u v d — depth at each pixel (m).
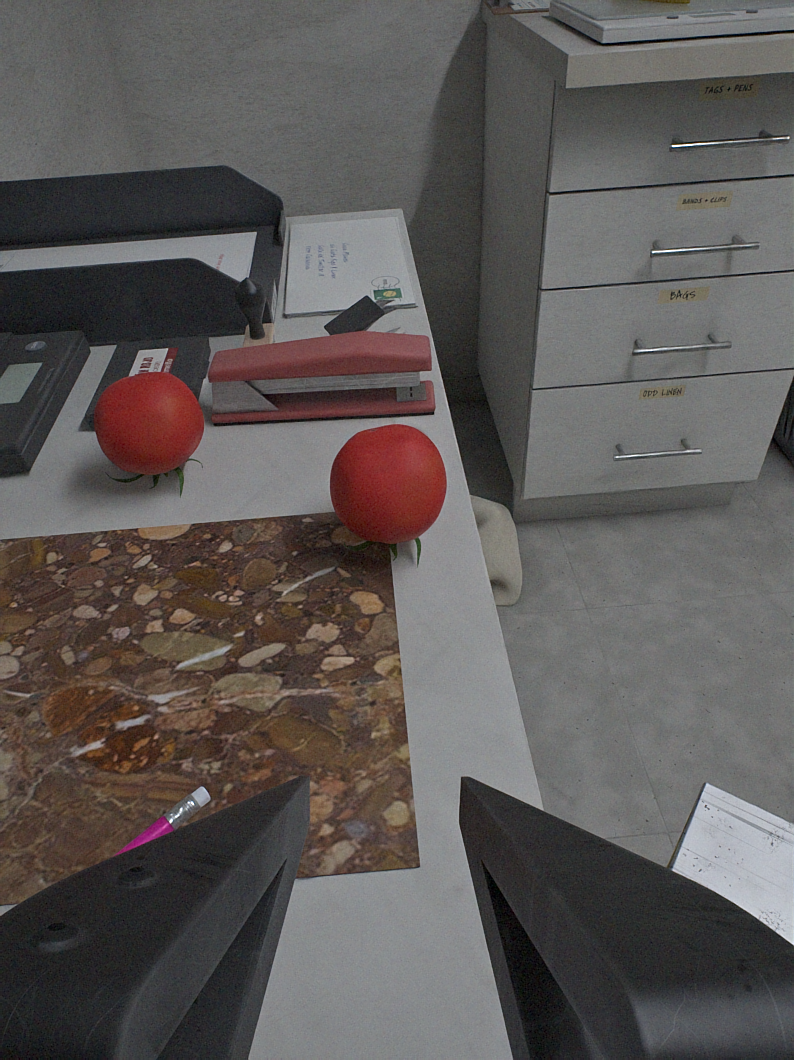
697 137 1.061
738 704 1.244
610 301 1.220
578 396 1.338
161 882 0.085
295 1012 0.233
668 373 1.319
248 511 0.424
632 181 1.095
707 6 0.980
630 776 1.155
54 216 0.760
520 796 0.284
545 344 1.264
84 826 0.282
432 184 1.642
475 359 1.939
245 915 0.097
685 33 0.932
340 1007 0.233
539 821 0.109
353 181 1.627
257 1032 0.229
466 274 1.785
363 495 0.346
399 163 1.609
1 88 0.954
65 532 0.418
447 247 1.738
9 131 0.966
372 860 0.267
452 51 1.477
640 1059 0.061
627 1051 0.064
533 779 0.289
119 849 0.275
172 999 0.071
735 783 1.137
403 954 0.244
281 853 0.116
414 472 0.346
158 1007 0.068
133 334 0.589
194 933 0.077
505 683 0.324
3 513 0.435
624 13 0.970
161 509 0.430
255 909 0.112
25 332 0.581
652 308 1.233
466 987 0.236
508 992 0.104
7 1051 0.060
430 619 0.355
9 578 0.390
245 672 0.334
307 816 0.136
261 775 0.295
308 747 0.303
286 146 1.571
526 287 1.293
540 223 1.158
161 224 0.773
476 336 1.896
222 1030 0.096
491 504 1.476
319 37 1.446
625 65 0.924
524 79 1.183
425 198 1.661
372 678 0.328
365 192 1.644
